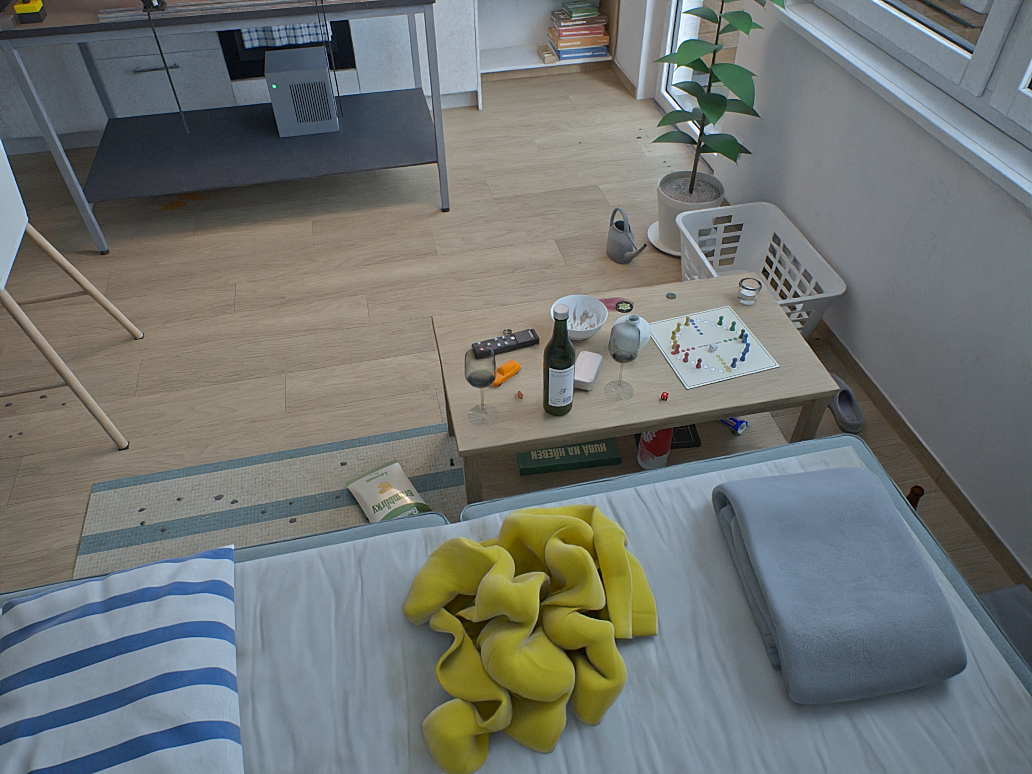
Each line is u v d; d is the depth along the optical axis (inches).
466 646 52.16
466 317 81.44
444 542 57.72
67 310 111.55
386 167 123.06
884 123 86.53
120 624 51.25
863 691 50.96
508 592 51.35
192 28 101.84
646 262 118.86
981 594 75.36
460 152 144.76
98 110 141.28
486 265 118.66
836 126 95.28
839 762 49.09
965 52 78.47
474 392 73.34
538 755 49.64
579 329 79.45
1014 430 75.33
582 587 53.17
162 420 95.65
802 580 54.50
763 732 50.47
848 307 99.08
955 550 81.13
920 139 81.40
